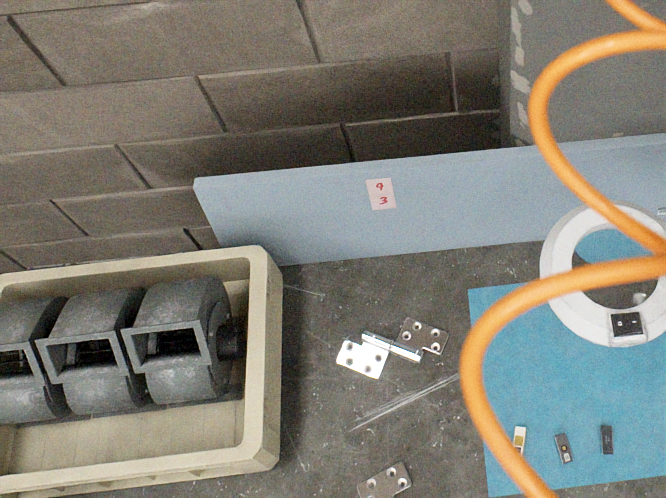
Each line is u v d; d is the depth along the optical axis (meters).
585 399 1.241
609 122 1.193
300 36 1.331
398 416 1.238
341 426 1.233
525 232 1.352
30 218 1.776
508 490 1.180
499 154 1.221
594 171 1.255
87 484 1.187
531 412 1.234
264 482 1.196
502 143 1.587
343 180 1.220
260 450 1.119
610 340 0.989
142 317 1.125
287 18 1.289
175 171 1.667
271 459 1.173
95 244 1.911
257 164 1.672
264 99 1.473
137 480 1.187
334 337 1.301
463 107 1.557
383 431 1.227
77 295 1.185
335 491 1.187
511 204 1.295
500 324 0.322
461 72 1.458
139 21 1.262
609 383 1.252
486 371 1.266
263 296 1.223
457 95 1.521
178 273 1.282
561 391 1.248
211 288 1.194
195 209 1.810
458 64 1.436
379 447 1.216
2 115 1.444
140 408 1.237
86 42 1.294
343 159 1.686
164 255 1.261
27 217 1.771
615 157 1.235
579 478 1.186
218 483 1.197
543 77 0.379
